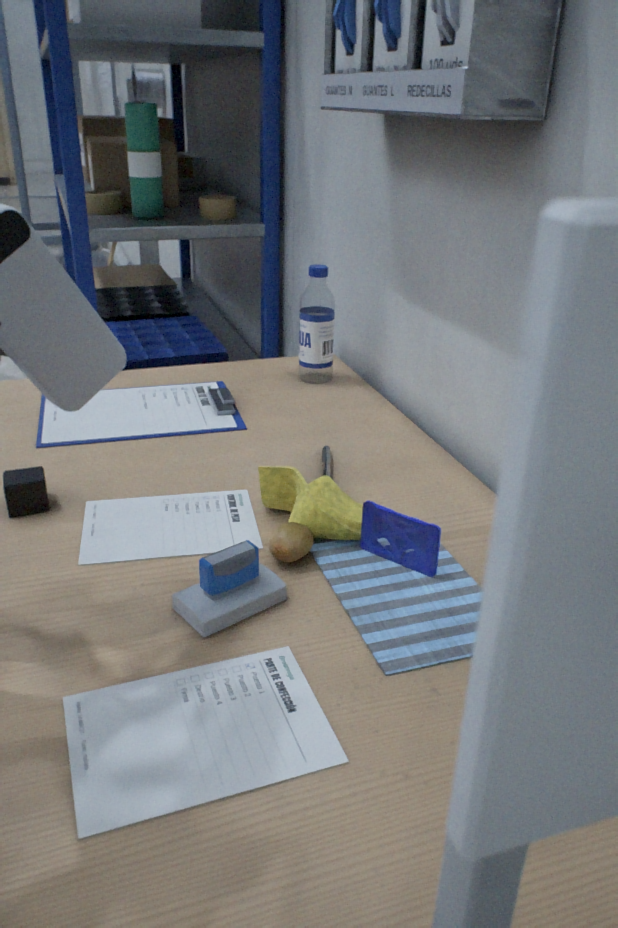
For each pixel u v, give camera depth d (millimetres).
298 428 1204
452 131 1039
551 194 853
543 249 169
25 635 734
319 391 1356
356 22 1073
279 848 532
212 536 902
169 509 958
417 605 786
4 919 483
